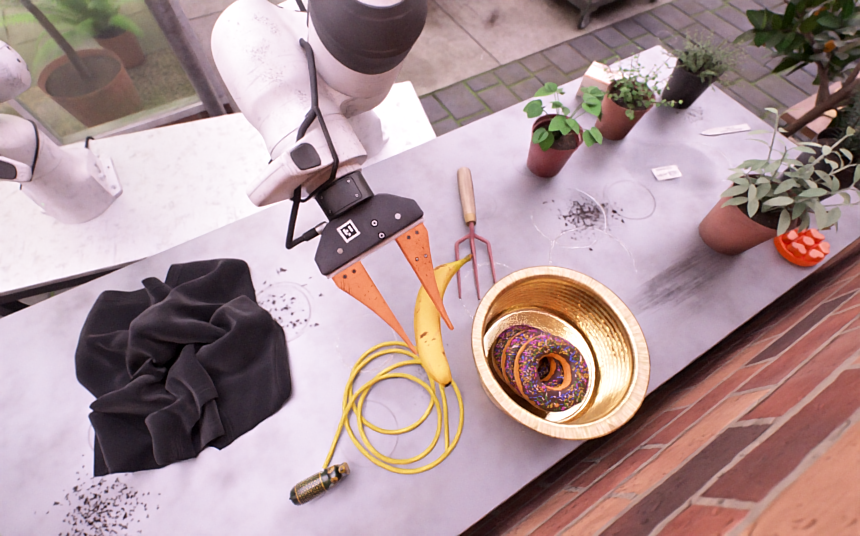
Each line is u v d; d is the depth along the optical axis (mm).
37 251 904
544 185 790
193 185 1006
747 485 272
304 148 341
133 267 677
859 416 266
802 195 551
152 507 514
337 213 388
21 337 614
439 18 2463
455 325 644
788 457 273
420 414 578
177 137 1083
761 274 707
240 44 346
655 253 722
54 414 563
